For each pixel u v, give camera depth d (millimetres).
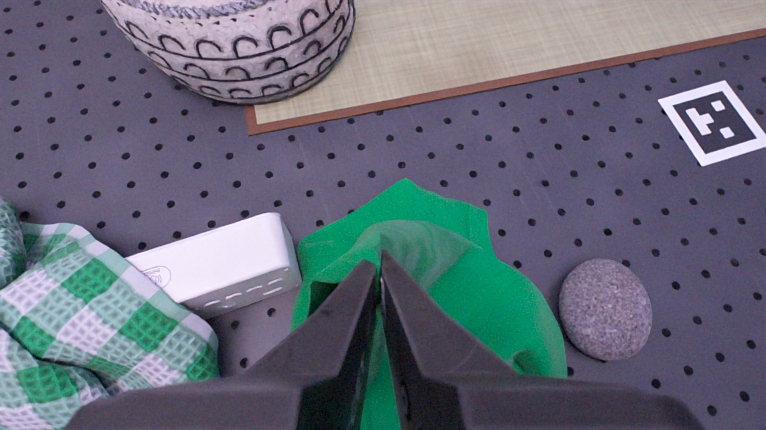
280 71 312
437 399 61
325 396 63
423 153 334
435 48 368
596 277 270
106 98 346
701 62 372
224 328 284
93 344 222
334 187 322
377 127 342
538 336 246
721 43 377
